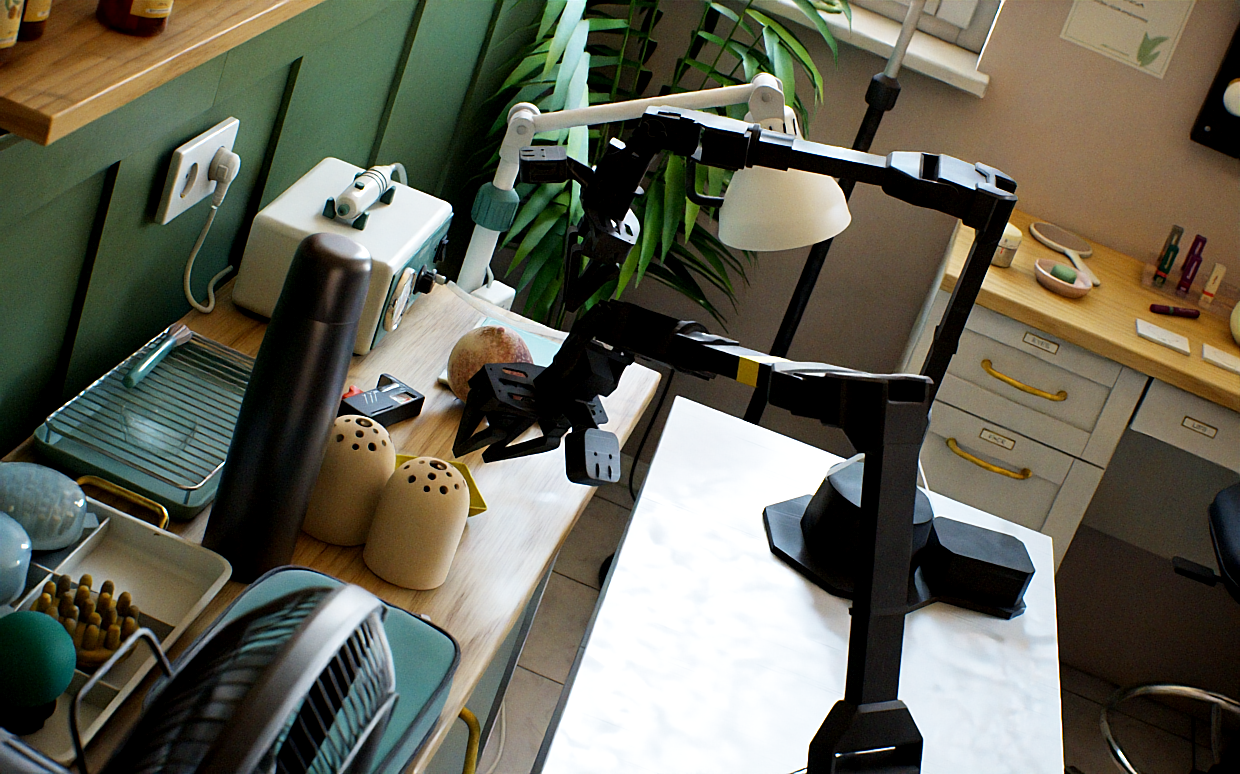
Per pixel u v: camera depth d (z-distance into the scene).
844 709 1.691
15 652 1.521
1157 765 3.805
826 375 1.687
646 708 1.942
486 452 2.088
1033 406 3.388
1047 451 3.401
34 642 1.527
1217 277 3.588
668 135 2.192
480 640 1.905
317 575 1.768
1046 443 3.397
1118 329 3.362
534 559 2.066
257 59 2.258
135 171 2.034
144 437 2.013
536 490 2.193
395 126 2.985
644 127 2.187
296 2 1.801
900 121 3.767
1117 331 3.351
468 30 3.226
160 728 1.175
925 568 2.350
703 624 2.113
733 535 2.304
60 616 1.658
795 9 3.679
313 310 1.757
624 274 3.444
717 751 1.917
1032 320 3.317
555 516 2.157
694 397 4.024
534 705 3.324
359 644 1.266
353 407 2.170
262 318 2.331
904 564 1.703
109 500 1.899
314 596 1.118
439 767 2.076
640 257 3.409
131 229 2.119
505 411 1.987
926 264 3.844
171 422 2.056
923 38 3.790
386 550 1.930
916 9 3.315
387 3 2.674
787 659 2.106
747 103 3.575
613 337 1.932
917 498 2.342
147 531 1.827
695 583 2.182
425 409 2.270
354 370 2.295
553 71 3.442
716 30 3.782
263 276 2.296
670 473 2.386
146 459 1.910
